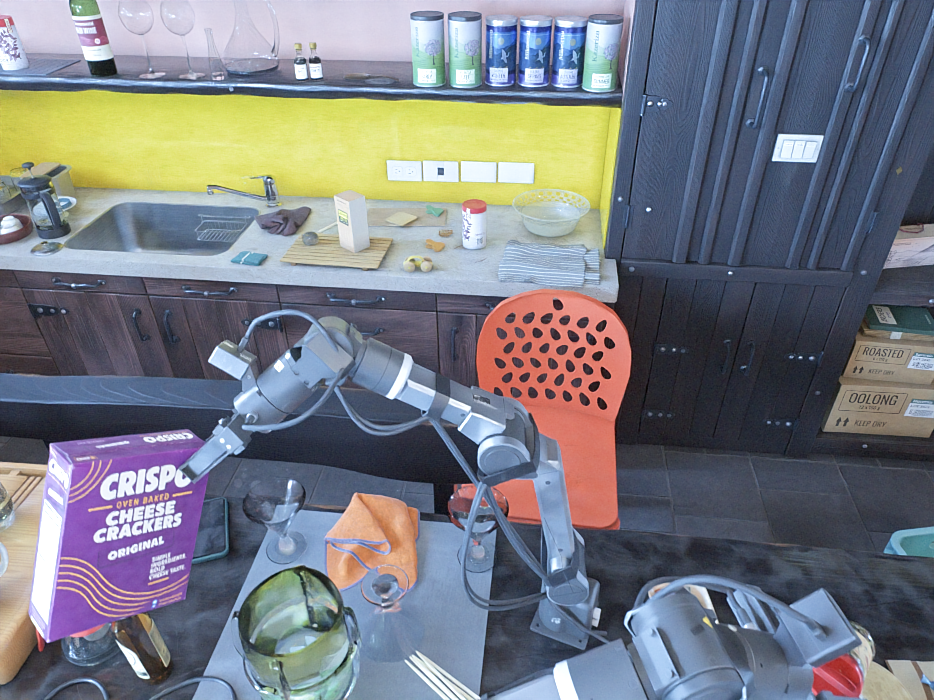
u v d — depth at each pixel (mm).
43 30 2197
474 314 2039
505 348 2095
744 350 2183
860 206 1868
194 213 2398
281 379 784
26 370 2386
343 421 1303
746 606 621
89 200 2412
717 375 2252
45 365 2361
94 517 732
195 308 2141
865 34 1607
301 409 1307
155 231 2460
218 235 2439
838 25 1619
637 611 543
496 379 1970
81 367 2347
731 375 2246
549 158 2248
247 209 2365
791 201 1881
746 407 2316
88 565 743
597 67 1801
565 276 1939
